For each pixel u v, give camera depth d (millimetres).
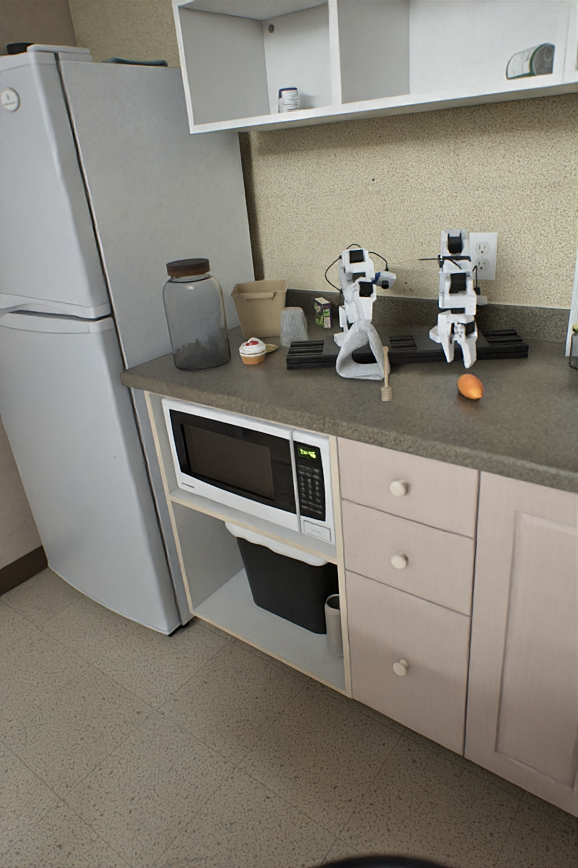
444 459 996
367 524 1206
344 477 1194
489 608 1101
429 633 1221
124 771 1496
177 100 1487
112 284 1440
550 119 1262
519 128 1304
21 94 1242
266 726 1580
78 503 1808
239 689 1698
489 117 1331
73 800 1438
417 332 1454
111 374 1489
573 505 921
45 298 1477
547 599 1017
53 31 1933
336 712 1601
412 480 1092
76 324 1453
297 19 1499
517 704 1153
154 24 1780
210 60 1448
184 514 1680
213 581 1843
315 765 1468
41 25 1899
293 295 1838
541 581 1011
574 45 935
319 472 1262
